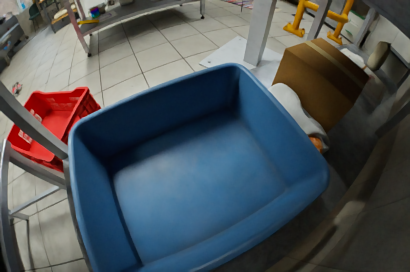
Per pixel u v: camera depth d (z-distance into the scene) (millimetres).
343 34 1632
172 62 1065
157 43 1211
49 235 476
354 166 442
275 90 467
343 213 382
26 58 1479
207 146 478
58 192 597
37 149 693
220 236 347
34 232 460
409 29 63
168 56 1104
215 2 1838
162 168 442
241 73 433
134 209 381
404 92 661
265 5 681
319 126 443
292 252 402
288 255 400
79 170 290
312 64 394
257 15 755
